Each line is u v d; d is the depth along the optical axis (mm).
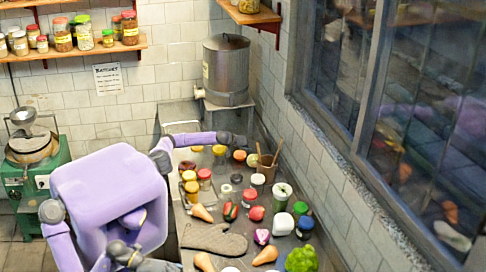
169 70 2618
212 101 2144
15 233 2611
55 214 1251
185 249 1473
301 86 1785
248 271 1330
